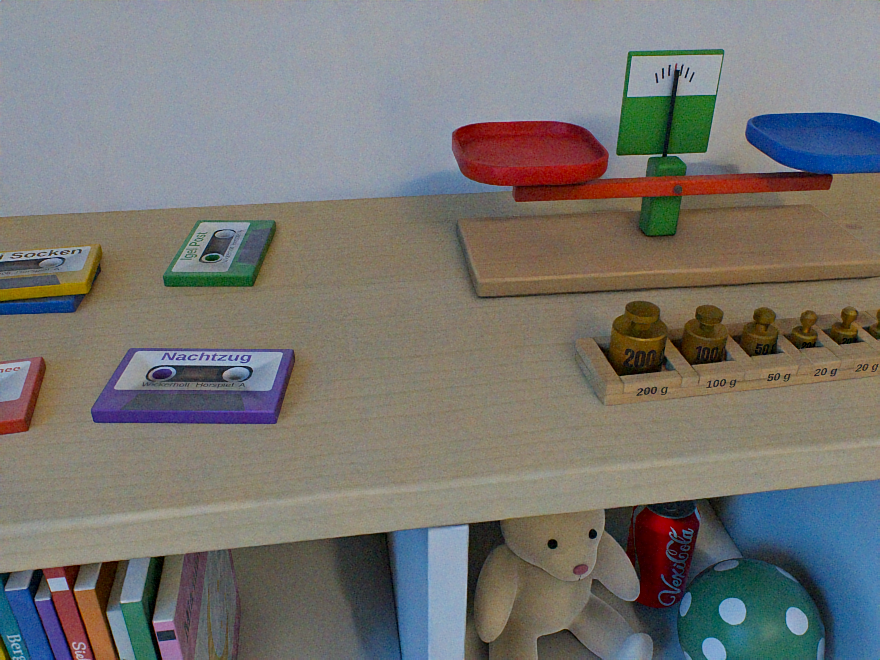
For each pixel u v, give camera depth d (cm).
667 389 45.7
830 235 61.6
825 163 53.3
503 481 40.4
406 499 39.9
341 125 70.4
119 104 66.7
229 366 47.1
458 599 44.2
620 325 46.2
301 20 65.5
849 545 66.8
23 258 57.2
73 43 63.9
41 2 62.1
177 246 63.5
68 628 49.4
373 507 39.9
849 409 45.4
